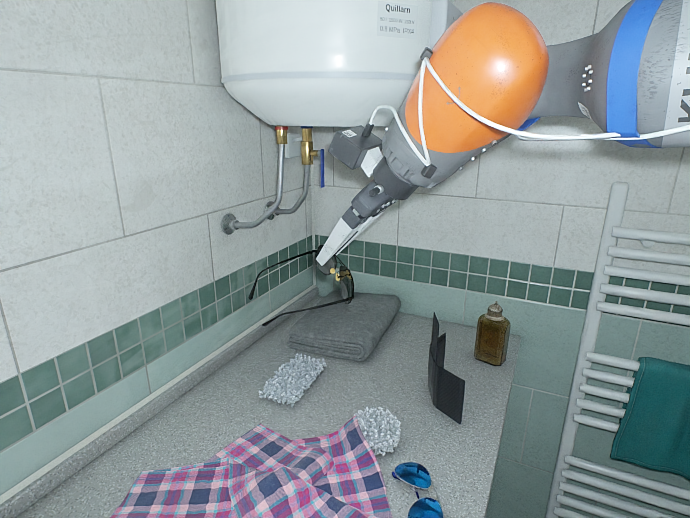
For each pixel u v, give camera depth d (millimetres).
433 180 533
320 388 922
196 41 819
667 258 870
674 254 868
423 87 468
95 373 727
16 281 597
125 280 754
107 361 745
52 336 653
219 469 701
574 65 467
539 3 923
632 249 898
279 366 1001
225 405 867
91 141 664
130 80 708
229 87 766
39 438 658
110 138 691
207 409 855
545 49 421
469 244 1137
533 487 1261
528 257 1082
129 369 789
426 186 543
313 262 1360
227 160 943
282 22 641
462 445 766
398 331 1165
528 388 1181
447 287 1197
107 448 749
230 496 627
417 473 685
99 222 695
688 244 853
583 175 980
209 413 844
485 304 1165
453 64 434
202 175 882
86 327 701
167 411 849
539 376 1158
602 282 944
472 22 419
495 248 1111
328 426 810
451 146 483
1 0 536
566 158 985
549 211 1032
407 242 1210
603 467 1058
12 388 613
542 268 1076
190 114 831
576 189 994
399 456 741
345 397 893
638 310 922
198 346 944
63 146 628
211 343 981
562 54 488
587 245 1018
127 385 790
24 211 594
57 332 659
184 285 881
